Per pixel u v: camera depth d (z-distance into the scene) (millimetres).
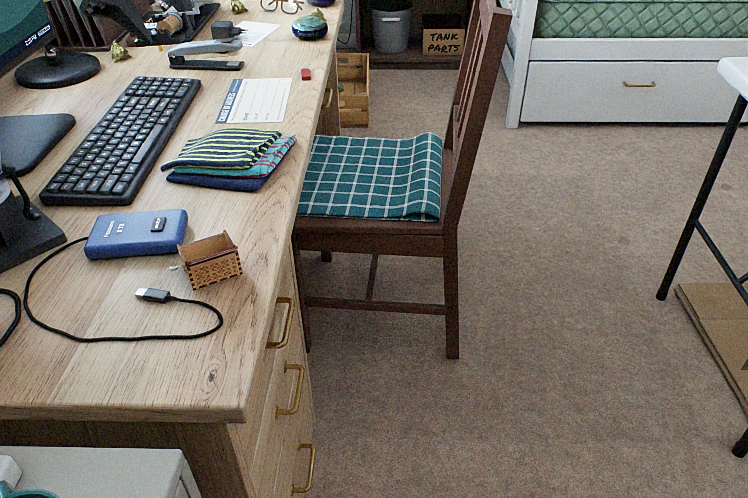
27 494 445
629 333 1648
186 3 614
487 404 1467
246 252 777
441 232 1309
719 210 2106
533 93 2495
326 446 1379
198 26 1449
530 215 2093
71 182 875
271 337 862
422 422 1428
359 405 1468
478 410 1453
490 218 2081
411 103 2816
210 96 1158
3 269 749
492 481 1307
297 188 901
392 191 1397
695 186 2229
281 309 939
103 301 707
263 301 704
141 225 786
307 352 1601
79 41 1380
